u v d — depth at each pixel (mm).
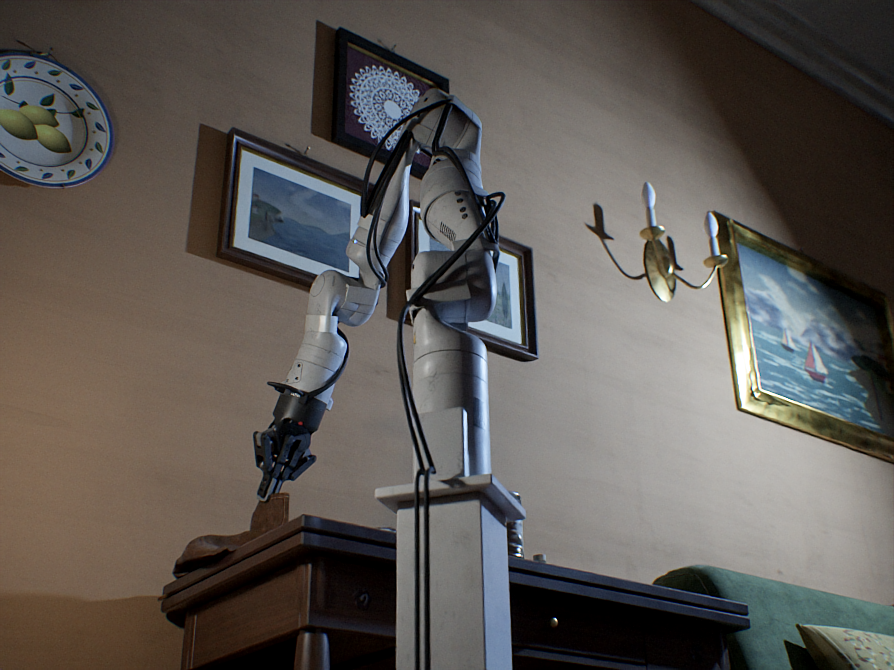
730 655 1991
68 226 1831
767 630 2064
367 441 2040
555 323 2489
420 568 1194
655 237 2690
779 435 2861
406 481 2060
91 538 1655
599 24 3088
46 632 1564
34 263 1768
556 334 2477
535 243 2553
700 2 3470
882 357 3339
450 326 1326
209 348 1908
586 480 2357
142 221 1923
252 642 1459
